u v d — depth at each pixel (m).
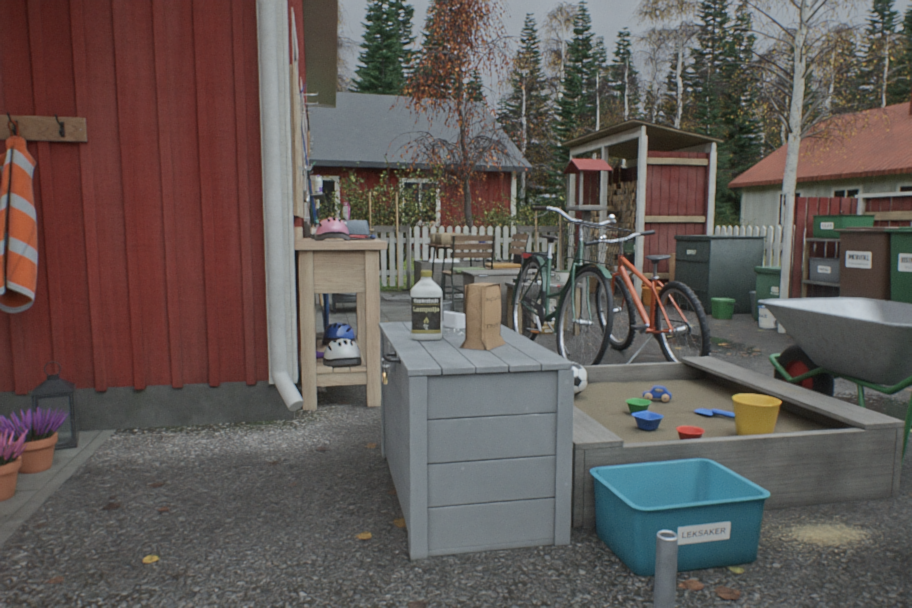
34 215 2.849
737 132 42.316
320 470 2.603
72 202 2.976
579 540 2.024
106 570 1.844
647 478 2.102
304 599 1.702
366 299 3.452
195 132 3.042
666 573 1.562
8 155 2.819
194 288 3.123
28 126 2.876
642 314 4.662
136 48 2.953
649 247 8.336
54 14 2.874
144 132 3.000
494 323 2.144
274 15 2.965
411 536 1.894
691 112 39.790
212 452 2.809
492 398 1.903
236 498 2.333
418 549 1.903
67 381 2.919
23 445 2.519
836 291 6.117
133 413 3.138
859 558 1.917
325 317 4.555
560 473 1.962
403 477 2.118
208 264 3.109
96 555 1.928
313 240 3.660
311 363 3.436
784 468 2.243
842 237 5.336
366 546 1.984
